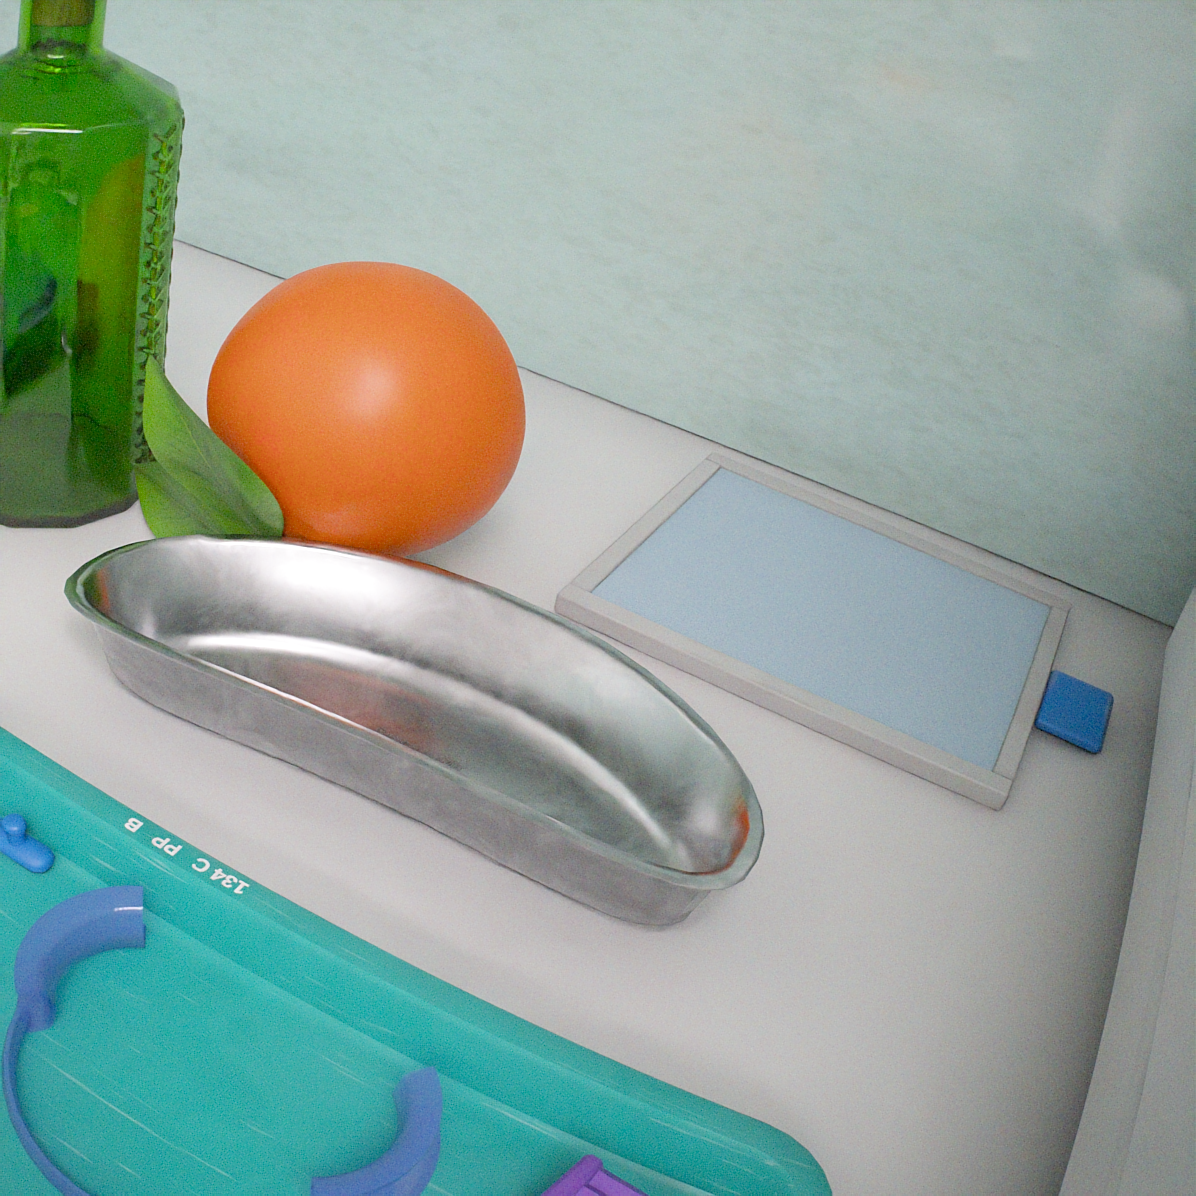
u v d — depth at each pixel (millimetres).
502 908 325
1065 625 490
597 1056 262
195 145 645
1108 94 437
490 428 395
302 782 353
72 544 429
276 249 645
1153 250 451
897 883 352
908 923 339
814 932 332
